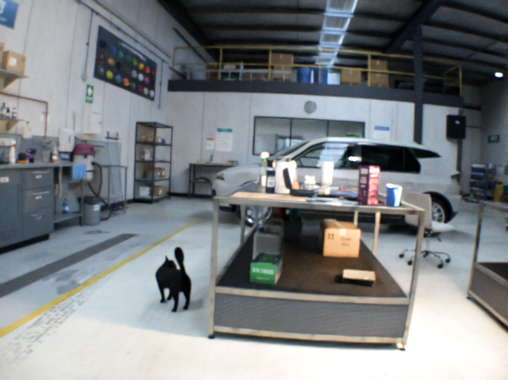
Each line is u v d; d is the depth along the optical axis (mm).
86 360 1816
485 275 2662
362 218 5931
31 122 4775
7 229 3557
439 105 9281
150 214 6954
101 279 3154
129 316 2453
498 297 2383
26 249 3853
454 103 9217
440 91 9635
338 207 2070
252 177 6056
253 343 2192
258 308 2177
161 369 1826
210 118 10085
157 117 9621
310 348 2144
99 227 5425
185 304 2631
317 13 10335
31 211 3970
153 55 8955
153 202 8771
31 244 4077
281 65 9783
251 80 9868
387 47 12770
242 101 9946
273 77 10370
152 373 1778
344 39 12854
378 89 9468
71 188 5938
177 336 2223
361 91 9530
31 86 4670
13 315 2197
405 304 2067
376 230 3208
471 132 17277
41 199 4153
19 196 3743
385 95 9456
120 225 5694
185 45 11394
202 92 10064
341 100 9621
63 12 5108
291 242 3549
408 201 4236
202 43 12810
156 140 8549
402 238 5722
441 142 9356
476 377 1659
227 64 9967
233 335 2288
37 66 4733
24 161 3947
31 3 4296
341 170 5897
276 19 11274
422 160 5796
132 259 3868
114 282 3110
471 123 17240
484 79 15535
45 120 5093
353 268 2712
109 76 6783
